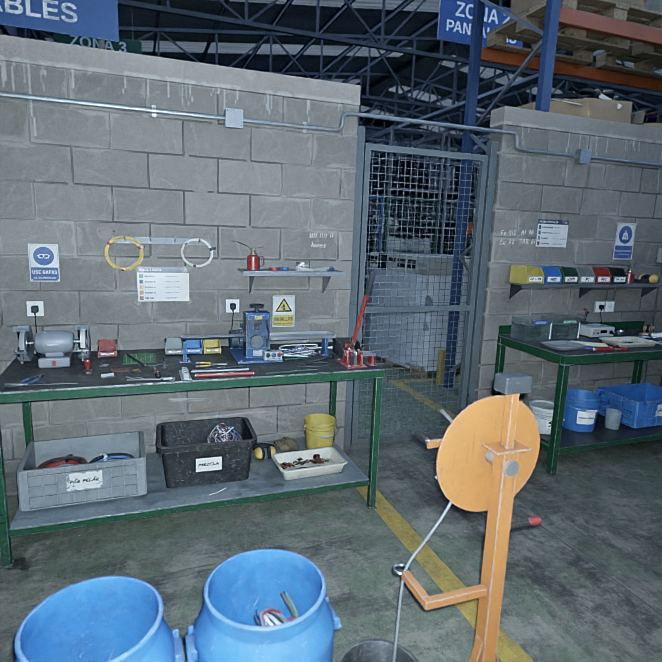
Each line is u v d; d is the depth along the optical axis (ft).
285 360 10.008
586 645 6.928
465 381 13.553
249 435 10.111
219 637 4.460
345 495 10.645
